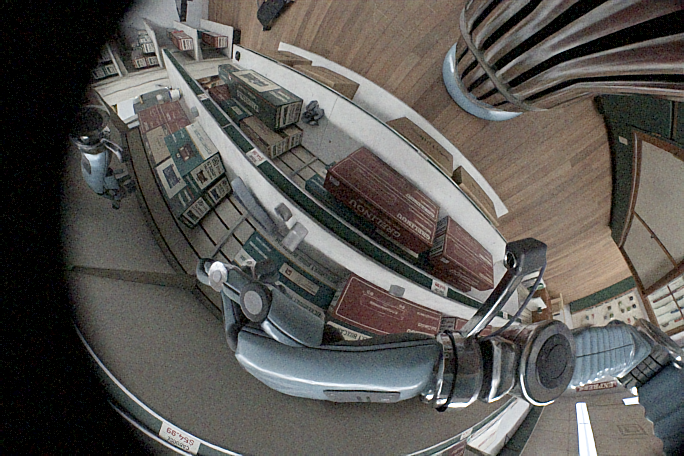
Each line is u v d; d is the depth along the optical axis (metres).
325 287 0.325
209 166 0.113
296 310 0.051
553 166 0.705
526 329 0.065
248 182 0.170
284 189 0.161
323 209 0.195
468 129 0.768
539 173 0.788
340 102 0.387
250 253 0.215
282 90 0.307
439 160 0.618
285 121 0.375
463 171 0.797
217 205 0.202
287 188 0.165
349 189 0.393
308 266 0.321
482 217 0.617
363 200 0.411
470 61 0.198
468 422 0.111
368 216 0.457
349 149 0.533
